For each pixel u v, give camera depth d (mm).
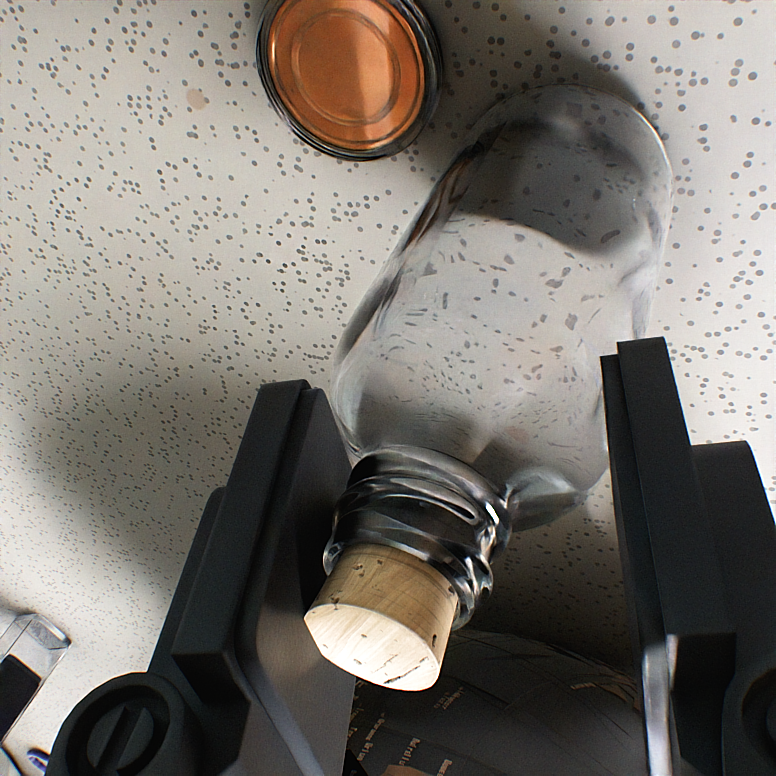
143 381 246
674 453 79
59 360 254
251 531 84
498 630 265
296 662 85
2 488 324
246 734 77
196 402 243
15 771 594
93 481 295
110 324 234
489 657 203
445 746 172
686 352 172
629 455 82
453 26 145
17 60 184
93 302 230
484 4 141
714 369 172
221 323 217
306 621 89
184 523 292
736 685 63
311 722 88
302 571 90
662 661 70
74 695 457
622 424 85
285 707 81
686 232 155
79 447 283
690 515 73
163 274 213
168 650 85
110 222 207
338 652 91
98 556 333
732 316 163
